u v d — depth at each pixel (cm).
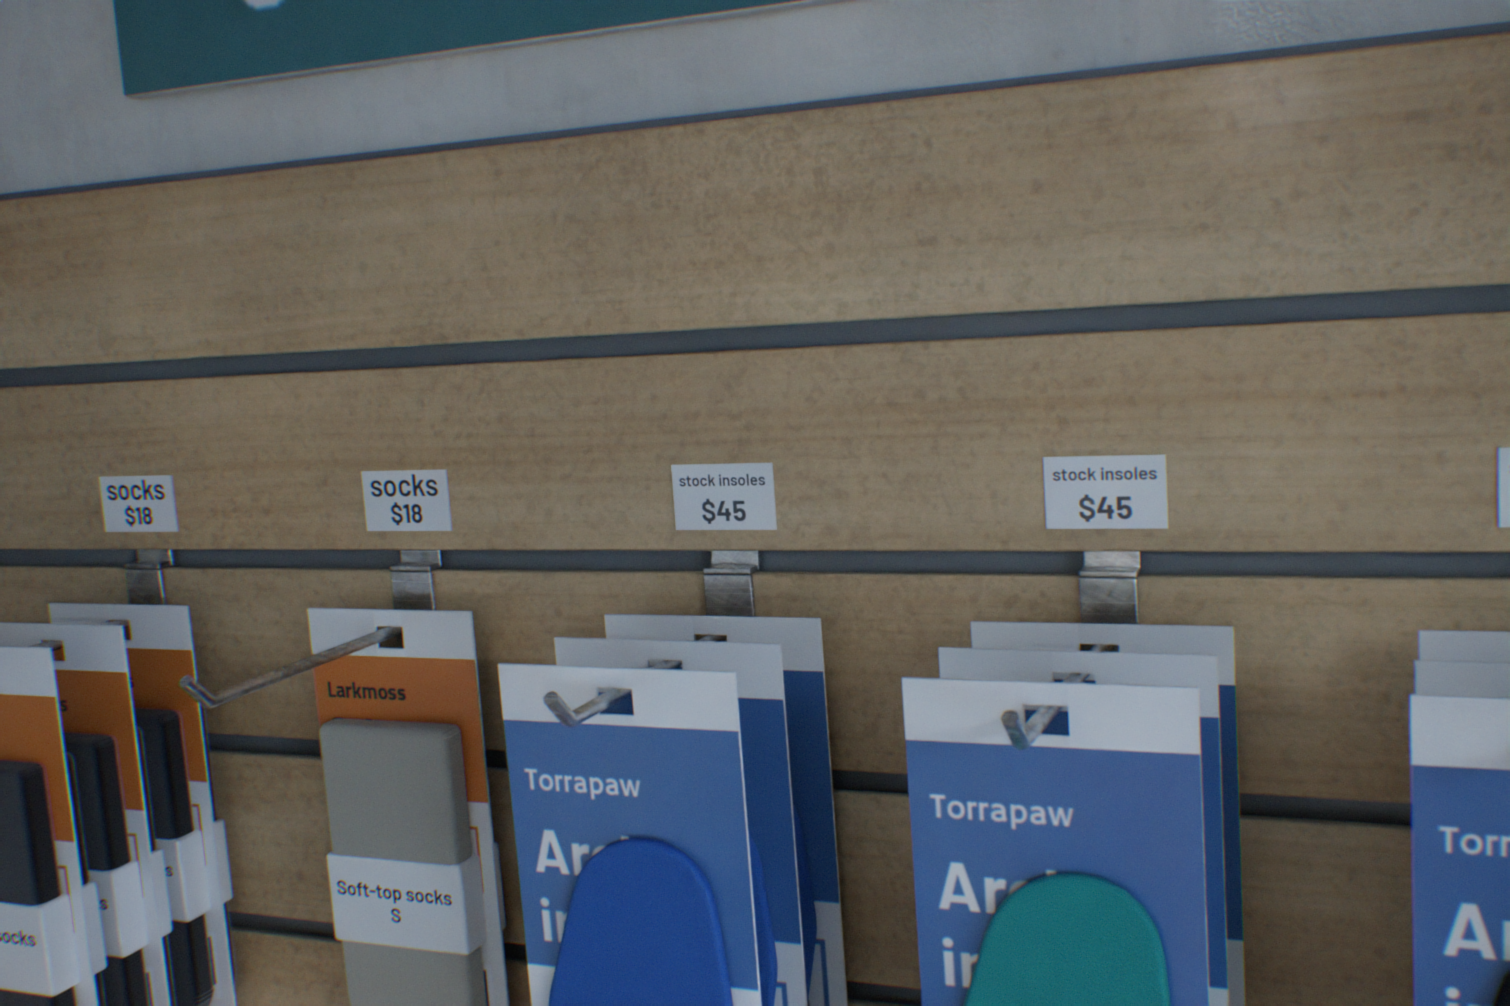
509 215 76.6
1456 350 61.6
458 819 78.6
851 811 74.3
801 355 72.0
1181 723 56.2
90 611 87.3
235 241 83.0
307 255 81.4
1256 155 63.3
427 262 78.8
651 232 73.9
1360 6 63.0
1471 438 61.9
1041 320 69.0
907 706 60.1
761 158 71.3
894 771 73.2
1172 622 67.3
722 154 72.0
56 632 82.3
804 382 72.1
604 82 75.9
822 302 71.2
